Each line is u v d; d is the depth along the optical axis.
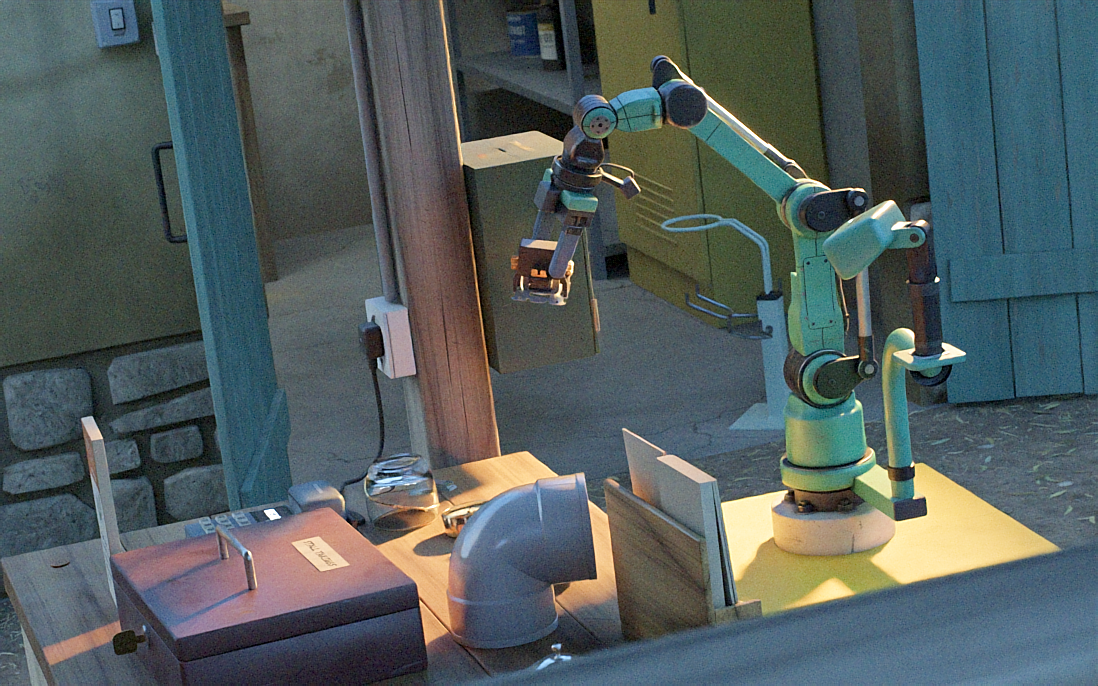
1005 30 6.234
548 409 6.909
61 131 5.782
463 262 3.324
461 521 3.075
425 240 3.304
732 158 3.189
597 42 7.933
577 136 3.132
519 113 9.449
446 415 3.358
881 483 3.206
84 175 5.816
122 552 3.183
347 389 7.319
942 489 3.437
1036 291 6.363
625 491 2.663
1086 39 6.215
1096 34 6.209
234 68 8.501
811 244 3.208
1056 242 6.346
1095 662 0.615
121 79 5.798
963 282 6.381
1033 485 5.911
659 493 2.641
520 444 6.642
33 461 5.925
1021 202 6.333
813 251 3.211
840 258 2.878
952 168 6.334
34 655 3.095
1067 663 0.614
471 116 9.400
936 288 2.892
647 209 7.778
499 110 9.426
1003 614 0.645
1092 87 6.242
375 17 3.229
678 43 7.286
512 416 6.885
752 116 7.382
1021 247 6.361
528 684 0.637
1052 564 0.673
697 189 7.379
